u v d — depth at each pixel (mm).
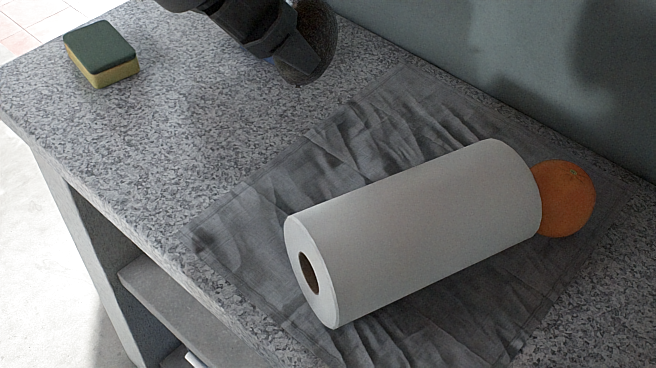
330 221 533
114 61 788
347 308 527
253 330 585
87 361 1441
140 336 1266
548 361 571
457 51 814
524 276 629
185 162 721
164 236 653
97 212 978
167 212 673
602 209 689
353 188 700
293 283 618
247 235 654
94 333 1488
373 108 786
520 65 759
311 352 572
